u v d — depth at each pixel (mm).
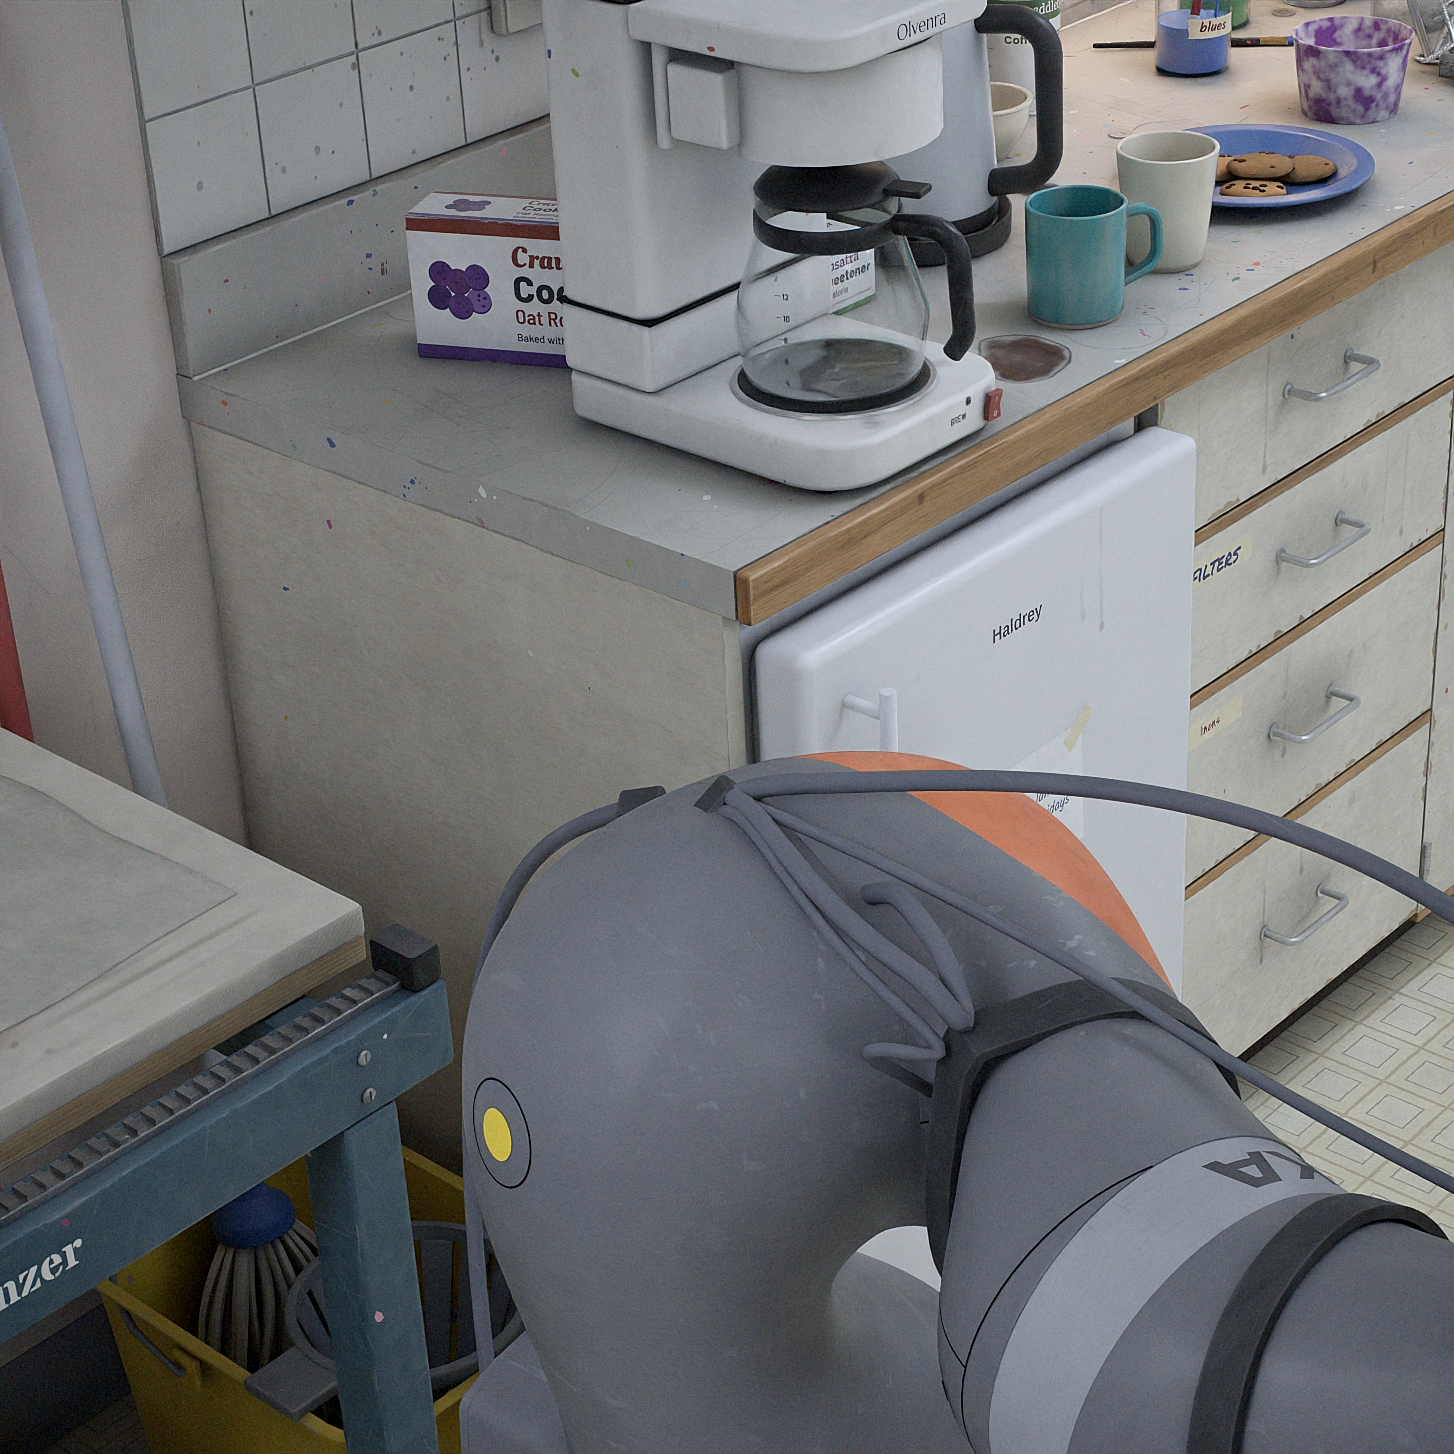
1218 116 2892
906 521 2190
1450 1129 2985
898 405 2202
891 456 2178
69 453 2288
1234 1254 862
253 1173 1743
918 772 1027
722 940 993
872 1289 1144
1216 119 2884
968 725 2287
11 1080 1698
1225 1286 854
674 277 2222
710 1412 1047
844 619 2162
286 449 2384
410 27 2515
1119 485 2349
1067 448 2318
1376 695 2889
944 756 2275
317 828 2571
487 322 2419
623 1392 1051
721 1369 1036
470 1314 2495
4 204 2213
